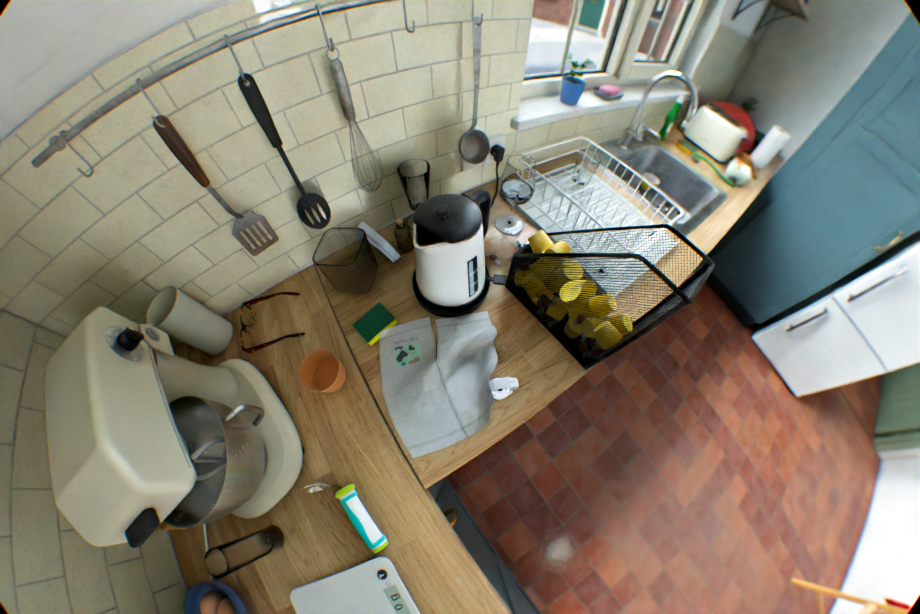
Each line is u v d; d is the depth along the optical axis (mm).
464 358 535
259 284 606
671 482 1109
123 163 246
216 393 426
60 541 152
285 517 394
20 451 156
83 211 238
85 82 146
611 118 855
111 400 183
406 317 590
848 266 744
